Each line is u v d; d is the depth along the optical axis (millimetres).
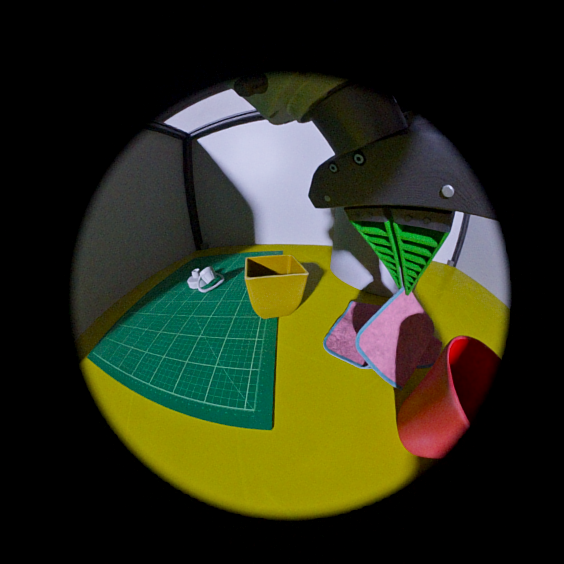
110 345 143
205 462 64
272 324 227
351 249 297
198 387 130
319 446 87
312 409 119
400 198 51
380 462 61
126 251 310
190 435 83
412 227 75
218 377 145
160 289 337
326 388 139
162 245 489
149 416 83
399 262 109
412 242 81
